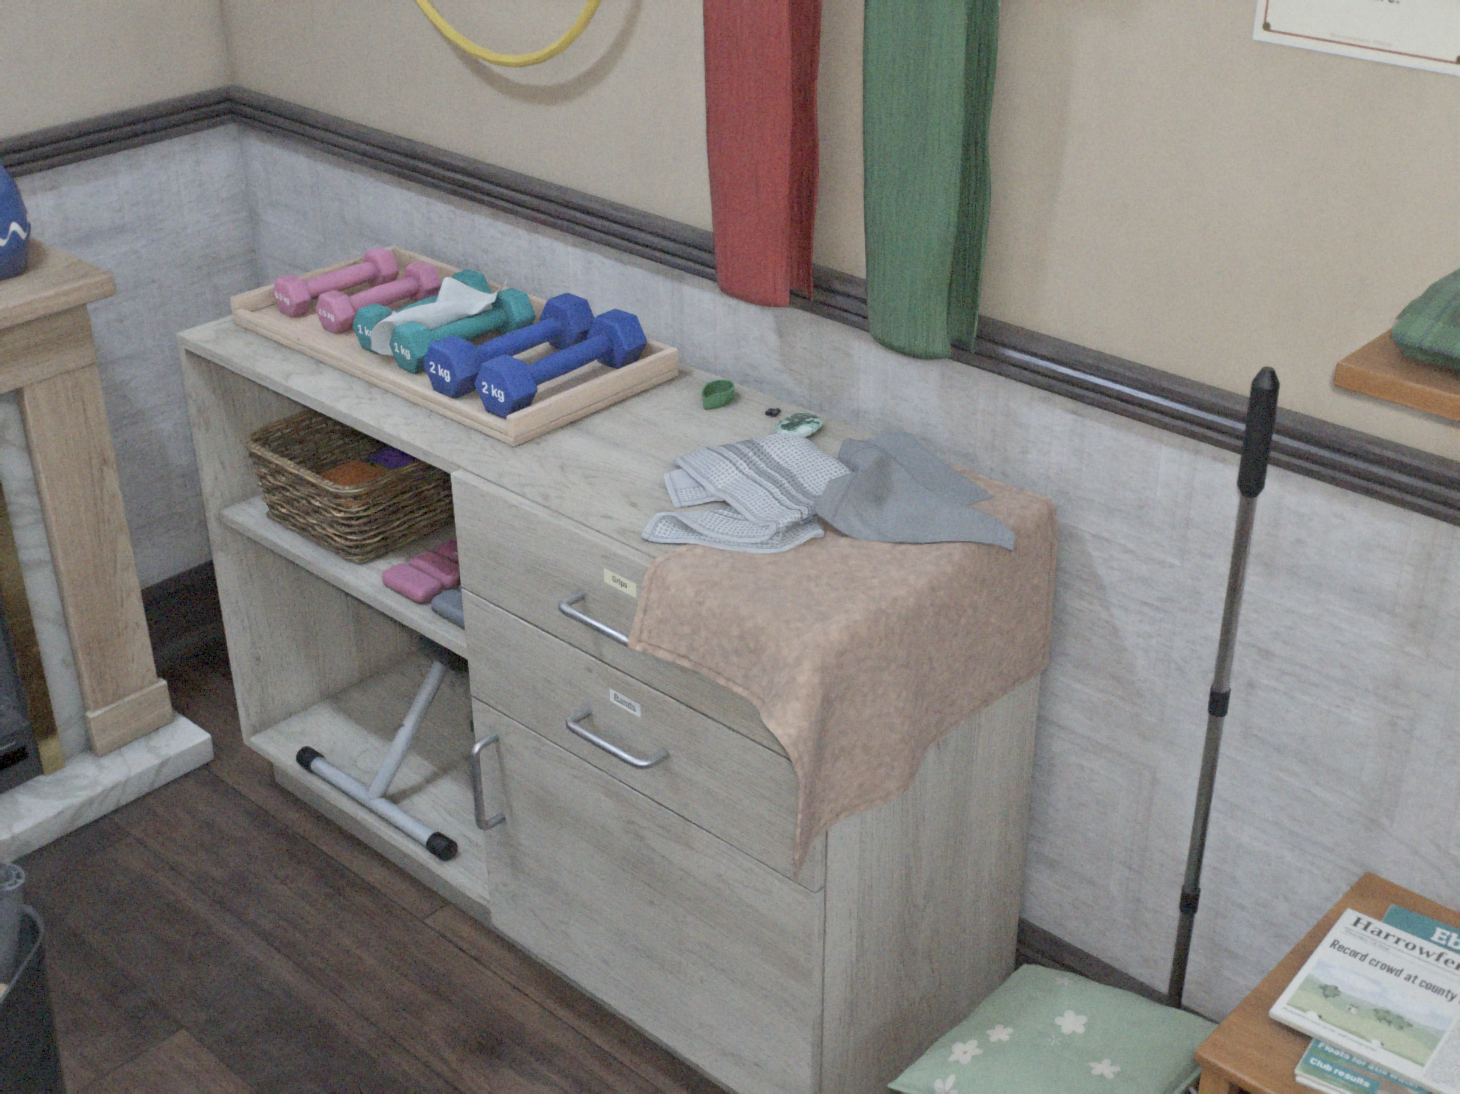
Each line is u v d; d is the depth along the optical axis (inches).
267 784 117.01
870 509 80.75
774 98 82.08
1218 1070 67.59
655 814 84.44
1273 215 71.30
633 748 83.71
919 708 78.67
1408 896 75.57
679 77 90.62
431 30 102.52
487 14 98.77
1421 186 66.82
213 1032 97.73
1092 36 73.89
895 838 81.95
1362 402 71.61
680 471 84.64
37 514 108.91
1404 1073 66.01
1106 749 87.50
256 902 106.96
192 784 117.06
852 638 73.30
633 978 91.08
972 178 79.15
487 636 88.76
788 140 82.82
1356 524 73.77
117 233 115.94
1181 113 72.41
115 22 111.18
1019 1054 75.64
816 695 71.92
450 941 103.89
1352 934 72.46
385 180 110.75
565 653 84.67
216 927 105.07
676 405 92.04
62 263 106.58
